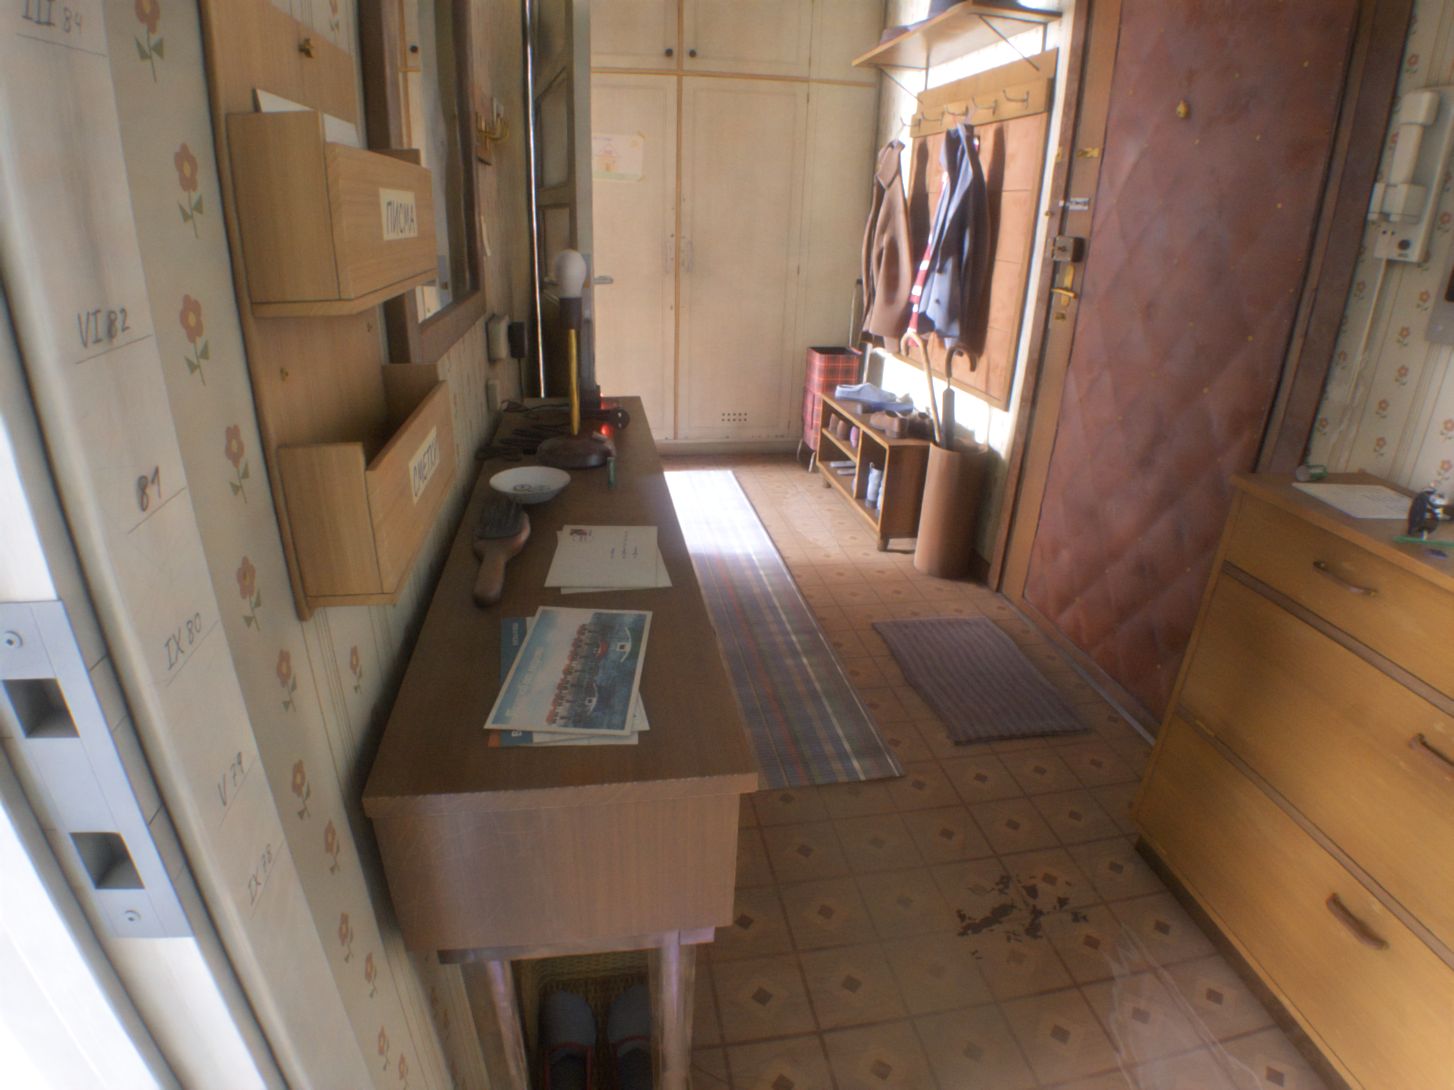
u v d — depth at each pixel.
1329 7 1.221
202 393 0.335
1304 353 1.382
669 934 0.615
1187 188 1.646
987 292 2.609
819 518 3.287
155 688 0.267
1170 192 1.706
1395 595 0.931
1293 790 1.101
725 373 3.905
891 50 2.663
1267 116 1.405
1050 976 1.270
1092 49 1.950
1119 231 1.911
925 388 3.194
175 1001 0.312
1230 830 1.231
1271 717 1.148
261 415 0.393
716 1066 1.128
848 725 1.950
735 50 3.299
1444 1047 0.829
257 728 0.381
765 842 1.577
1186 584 1.747
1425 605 0.888
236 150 0.341
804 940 1.352
